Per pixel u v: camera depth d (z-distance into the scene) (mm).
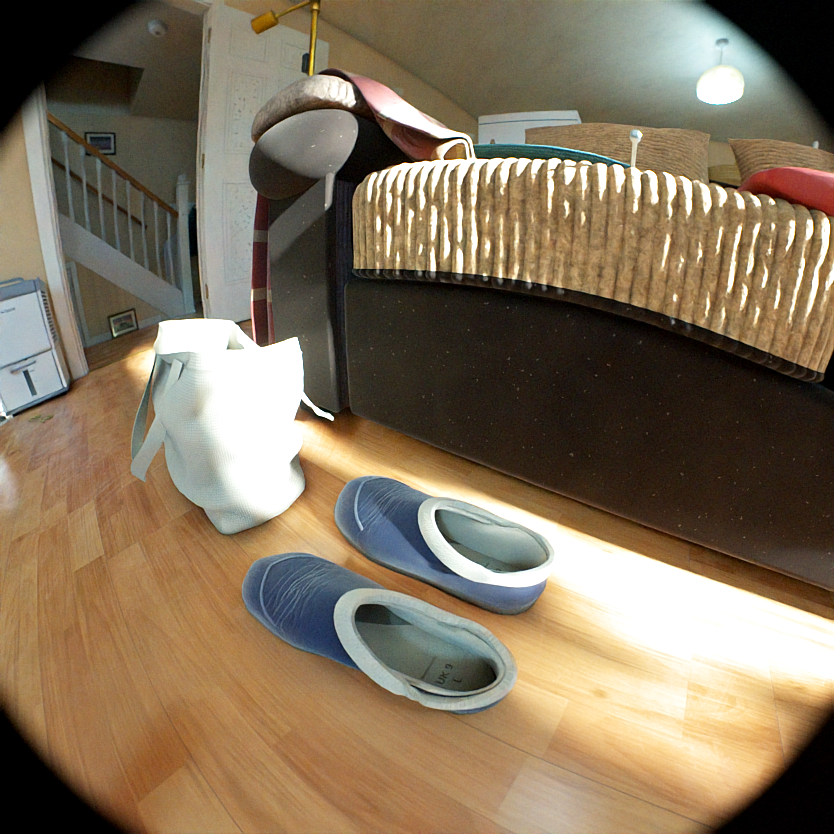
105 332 1724
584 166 226
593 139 537
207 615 263
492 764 157
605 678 213
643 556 346
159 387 380
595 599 301
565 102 1990
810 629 172
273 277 555
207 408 320
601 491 355
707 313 202
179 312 2267
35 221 584
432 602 315
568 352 323
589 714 184
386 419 529
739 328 187
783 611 207
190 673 199
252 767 139
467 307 373
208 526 381
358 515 373
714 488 259
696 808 87
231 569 326
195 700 177
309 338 553
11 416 622
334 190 410
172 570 303
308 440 594
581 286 278
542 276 295
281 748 159
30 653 142
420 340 432
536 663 242
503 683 175
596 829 96
